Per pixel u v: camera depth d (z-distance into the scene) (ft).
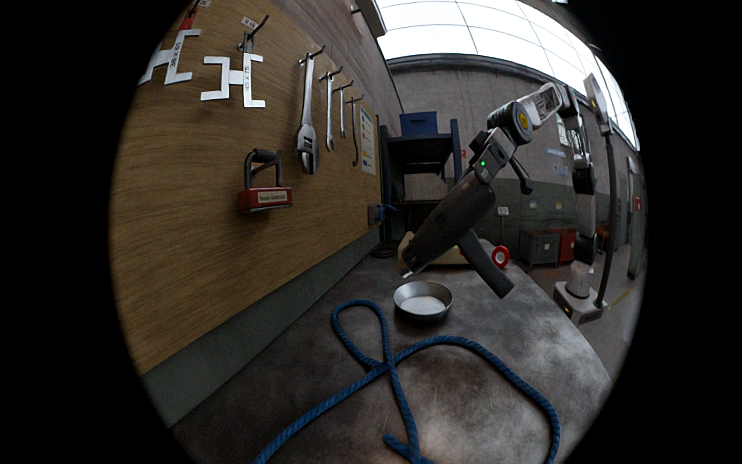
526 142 0.796
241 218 0.723
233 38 0.362
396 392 0.604
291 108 1.020
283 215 1.047
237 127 0.624
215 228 0.562
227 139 0.578
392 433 0.431
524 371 0.498
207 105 0.400
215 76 0.378
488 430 0.321
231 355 0.592
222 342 0.559
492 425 0.334
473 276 1.680
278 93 0.866
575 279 1.423
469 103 8.581
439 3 7.191
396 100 6.327
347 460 0.312
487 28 6.468
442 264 2.007
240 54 0.469
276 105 0.875
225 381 0.486
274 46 0.691
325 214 1.558
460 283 1.588
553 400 0.234
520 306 1.001
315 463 0.275
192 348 0.354
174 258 0.325
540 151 7.360
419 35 8.719
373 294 1.579
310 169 1.150
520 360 0.575
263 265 0.870
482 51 7.509
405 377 0.713
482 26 6.711
